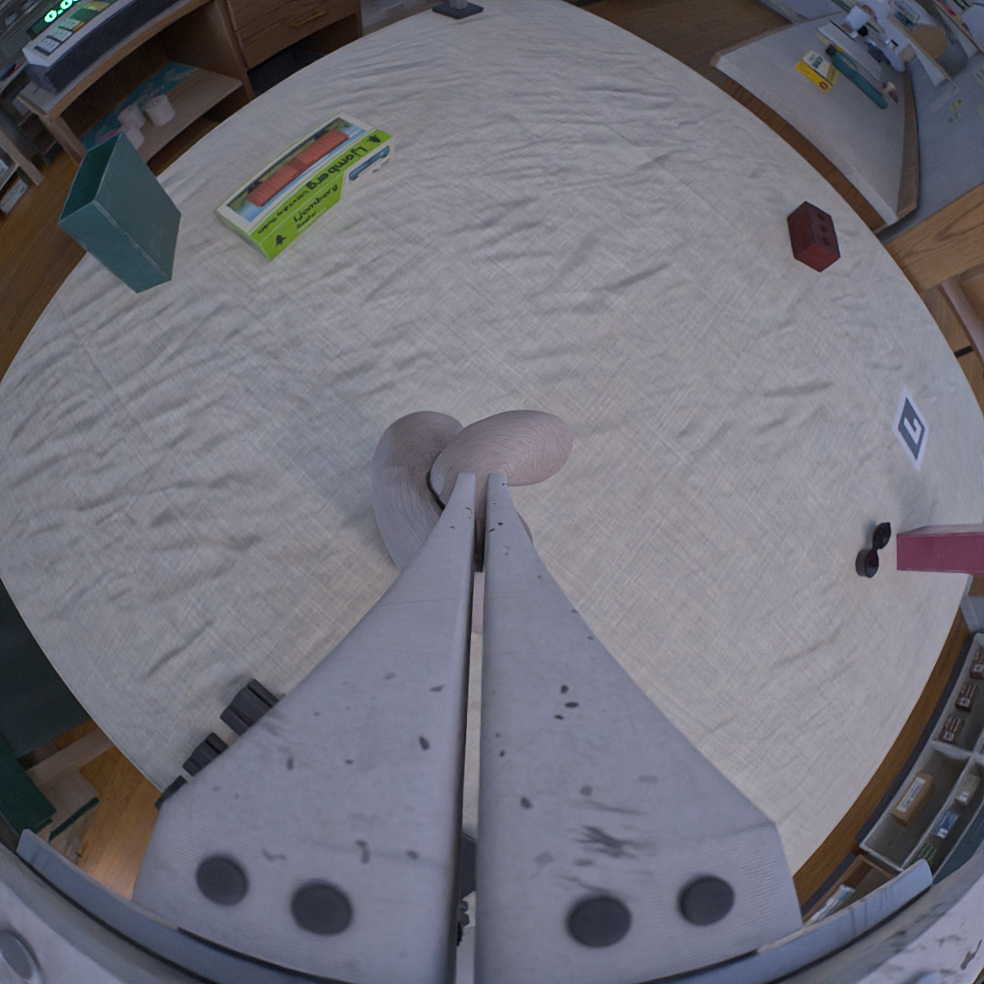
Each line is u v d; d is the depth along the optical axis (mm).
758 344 462
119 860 1021
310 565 397
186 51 695
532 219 443
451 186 437
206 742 356
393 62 446
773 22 1856
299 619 393
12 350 1128
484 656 52
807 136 528
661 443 439
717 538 439
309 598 395
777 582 444
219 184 410
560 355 434
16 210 1133
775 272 476
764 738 432
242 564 390
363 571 402
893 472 479
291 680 387
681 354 449
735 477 446
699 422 446
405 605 57
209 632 381
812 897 1310
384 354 417
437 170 437
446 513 81
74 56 271
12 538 352
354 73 439
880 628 461
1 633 702
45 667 779
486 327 429
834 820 439
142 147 744
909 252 507
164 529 383
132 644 369
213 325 401
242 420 399
